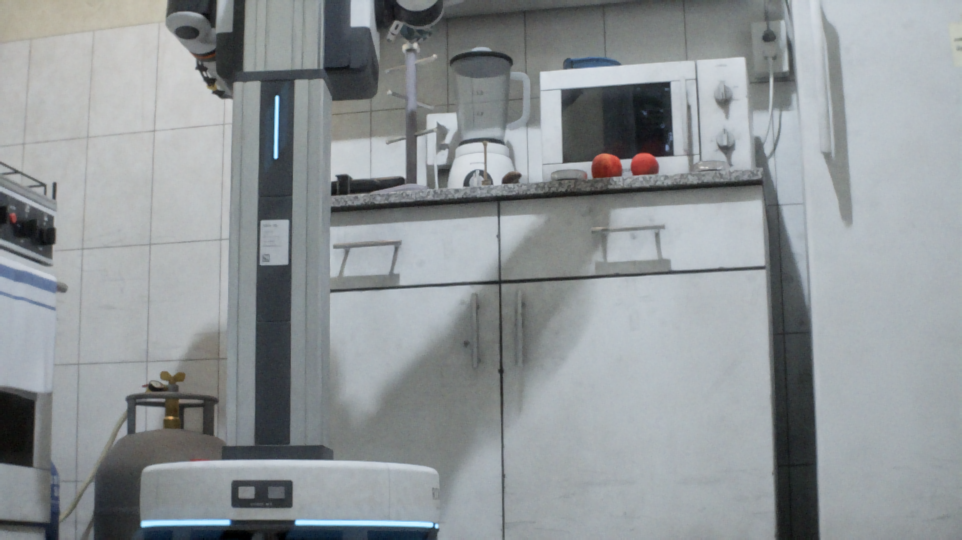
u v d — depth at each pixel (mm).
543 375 3018
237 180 2509
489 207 3105
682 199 3018
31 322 2890
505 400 3026
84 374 3776
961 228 2701
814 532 3309
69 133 3911
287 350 2451
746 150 3087
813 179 2780
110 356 3768
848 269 2736
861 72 2795
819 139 2791
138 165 3846
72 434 3754
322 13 2635
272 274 2476
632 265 3017
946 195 2718
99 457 3584
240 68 2668
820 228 2761
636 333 2991
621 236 3033
